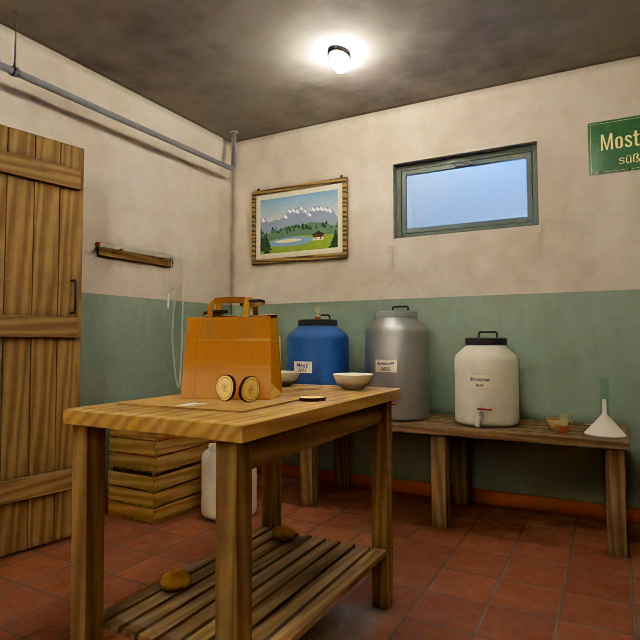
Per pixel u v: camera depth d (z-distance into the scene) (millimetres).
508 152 3300
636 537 2655
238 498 1194
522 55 2932
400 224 3615
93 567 1430
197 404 1502
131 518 2945
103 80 3154
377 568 1976
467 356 2887
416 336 3070
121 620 1463
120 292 3231
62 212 2682
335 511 3088
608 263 2967
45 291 2603
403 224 3605
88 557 1417
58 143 2675
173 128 3660
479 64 3029
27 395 2520
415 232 3564
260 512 3074
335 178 3768
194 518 2971
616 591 2087
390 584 1985
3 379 2437
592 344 2989
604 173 2989
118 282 3220
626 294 2920
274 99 3469
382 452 1984
